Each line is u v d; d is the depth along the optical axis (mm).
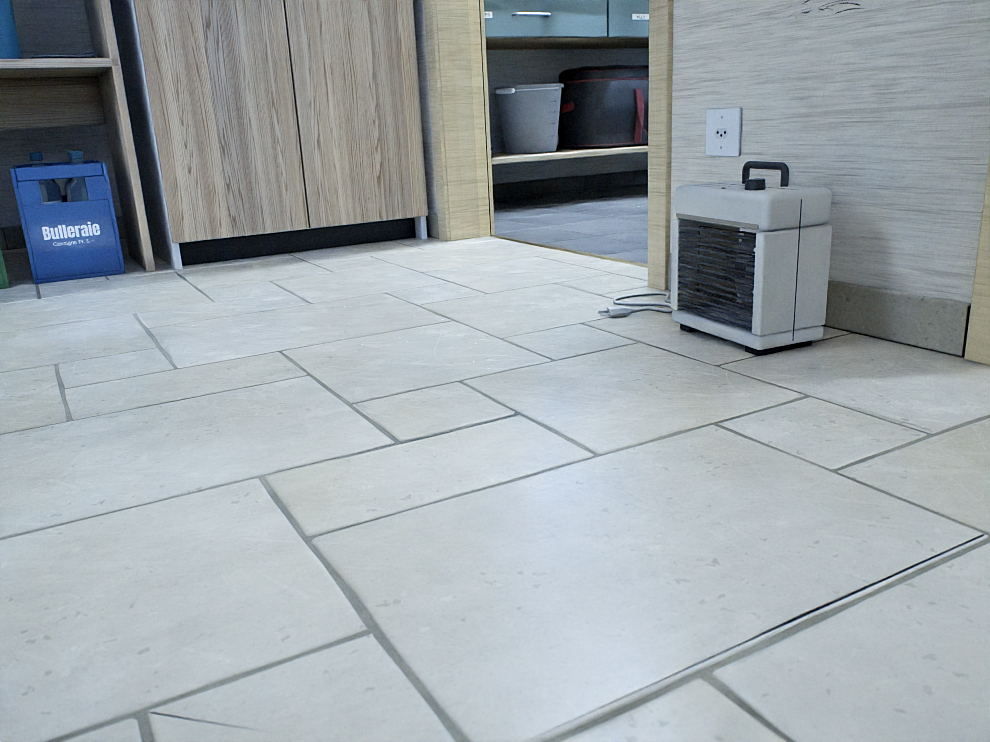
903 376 1158
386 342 1471
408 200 2627
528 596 676
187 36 2212
